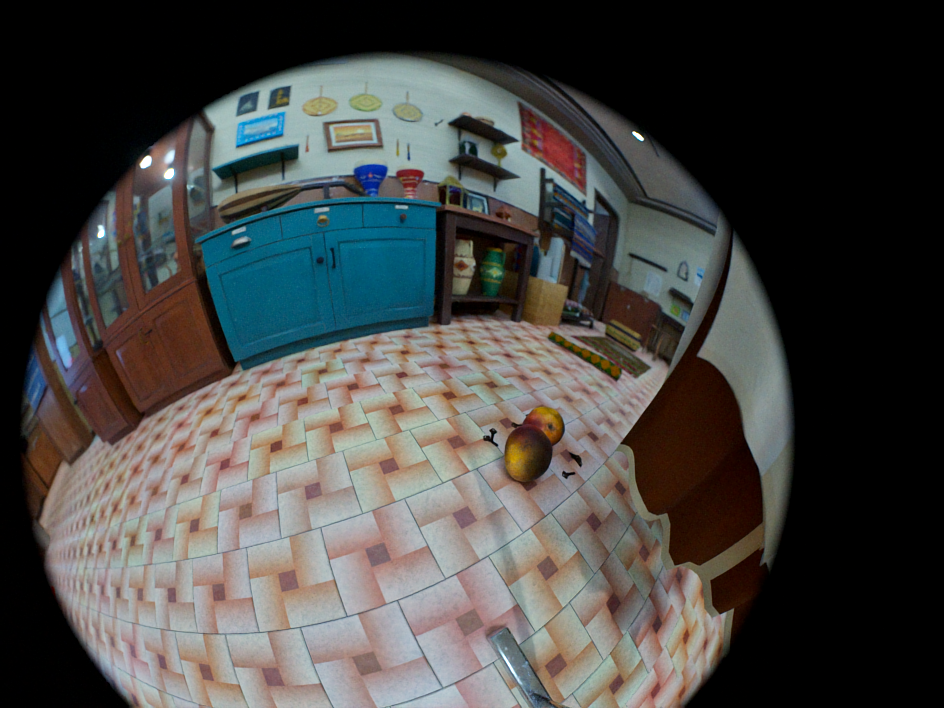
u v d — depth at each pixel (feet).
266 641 0.775
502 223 2.831
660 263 3.434
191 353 2.412
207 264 1.640
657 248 3.023
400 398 2.437
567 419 2.199
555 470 1.704
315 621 0.939
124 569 0.628
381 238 2.595
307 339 3.484
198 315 2.108
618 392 2.767
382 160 1.774
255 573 1.100
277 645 0.774
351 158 1.828
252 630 0.803
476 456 1.846
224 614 0.822
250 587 1.025
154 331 1.710
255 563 1.152
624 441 0.857
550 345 3.954
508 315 5.538
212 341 2.528
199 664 0.441
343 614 0.992
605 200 2.850
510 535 1.337
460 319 4.786
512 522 1.405
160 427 2.235
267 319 2.782
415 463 1.806
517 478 1.520
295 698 0.520
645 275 4.781
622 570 0.954
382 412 2.268
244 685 0.476
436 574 1.187
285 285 2.553
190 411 2.490
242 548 1.220
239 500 1.498
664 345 5.615
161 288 1.377
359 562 1.241
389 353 3.296
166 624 0.536
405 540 1.354
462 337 3.850
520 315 4.873
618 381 3.088
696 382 0.368
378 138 1.494
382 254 2.809
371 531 1.397
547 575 1.093
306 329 3.217
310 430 2.094
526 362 3.202
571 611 0.871
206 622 0.724
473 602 1.042
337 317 3.312
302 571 1.165
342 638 0.881
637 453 0.816
